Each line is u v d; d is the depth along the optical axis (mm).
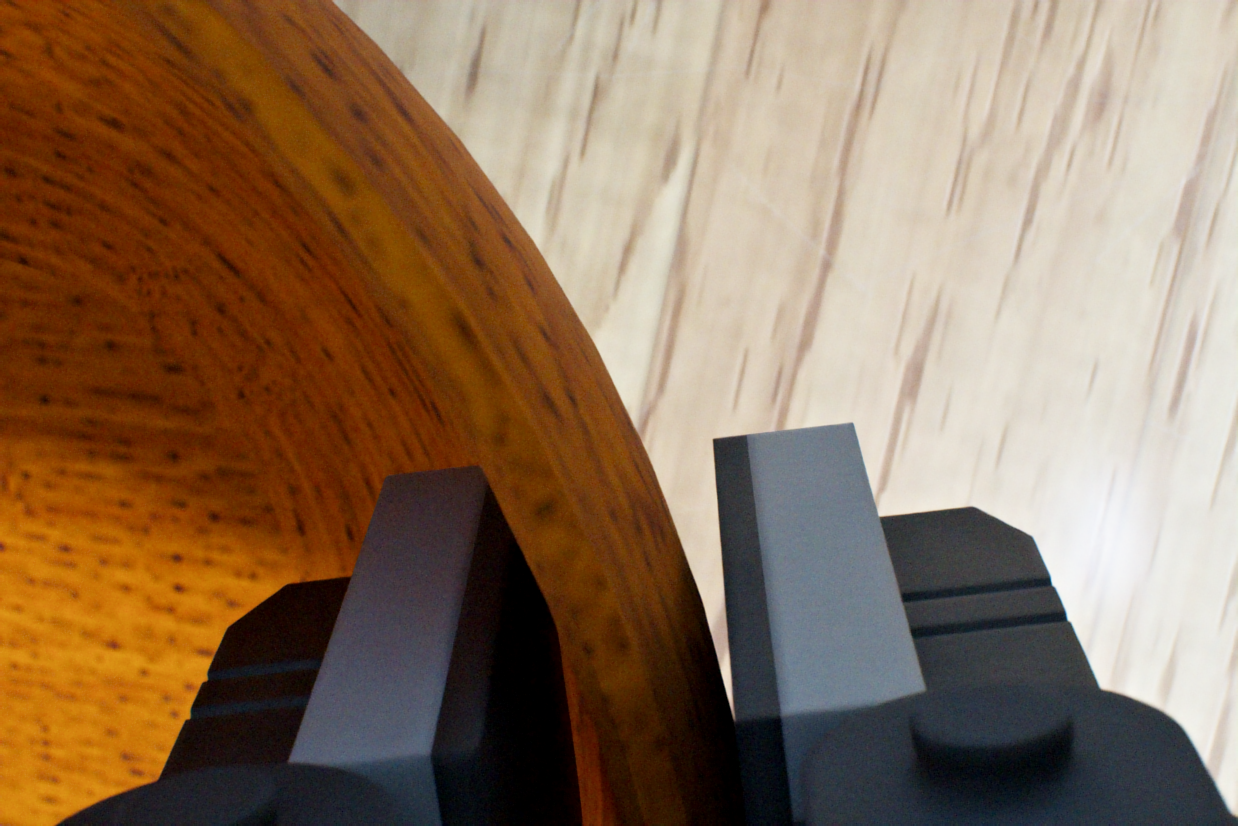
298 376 140
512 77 213
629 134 212
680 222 213
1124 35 203
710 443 216
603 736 93
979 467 212
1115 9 203
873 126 208
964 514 114
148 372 147
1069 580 212
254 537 148
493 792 88
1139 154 204
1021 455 211
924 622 102
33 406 150
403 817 85
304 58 92
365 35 103
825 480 108
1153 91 203
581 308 216
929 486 213
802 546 100
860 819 74
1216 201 204
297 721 100
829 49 208
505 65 213
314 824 78
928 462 212
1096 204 206
